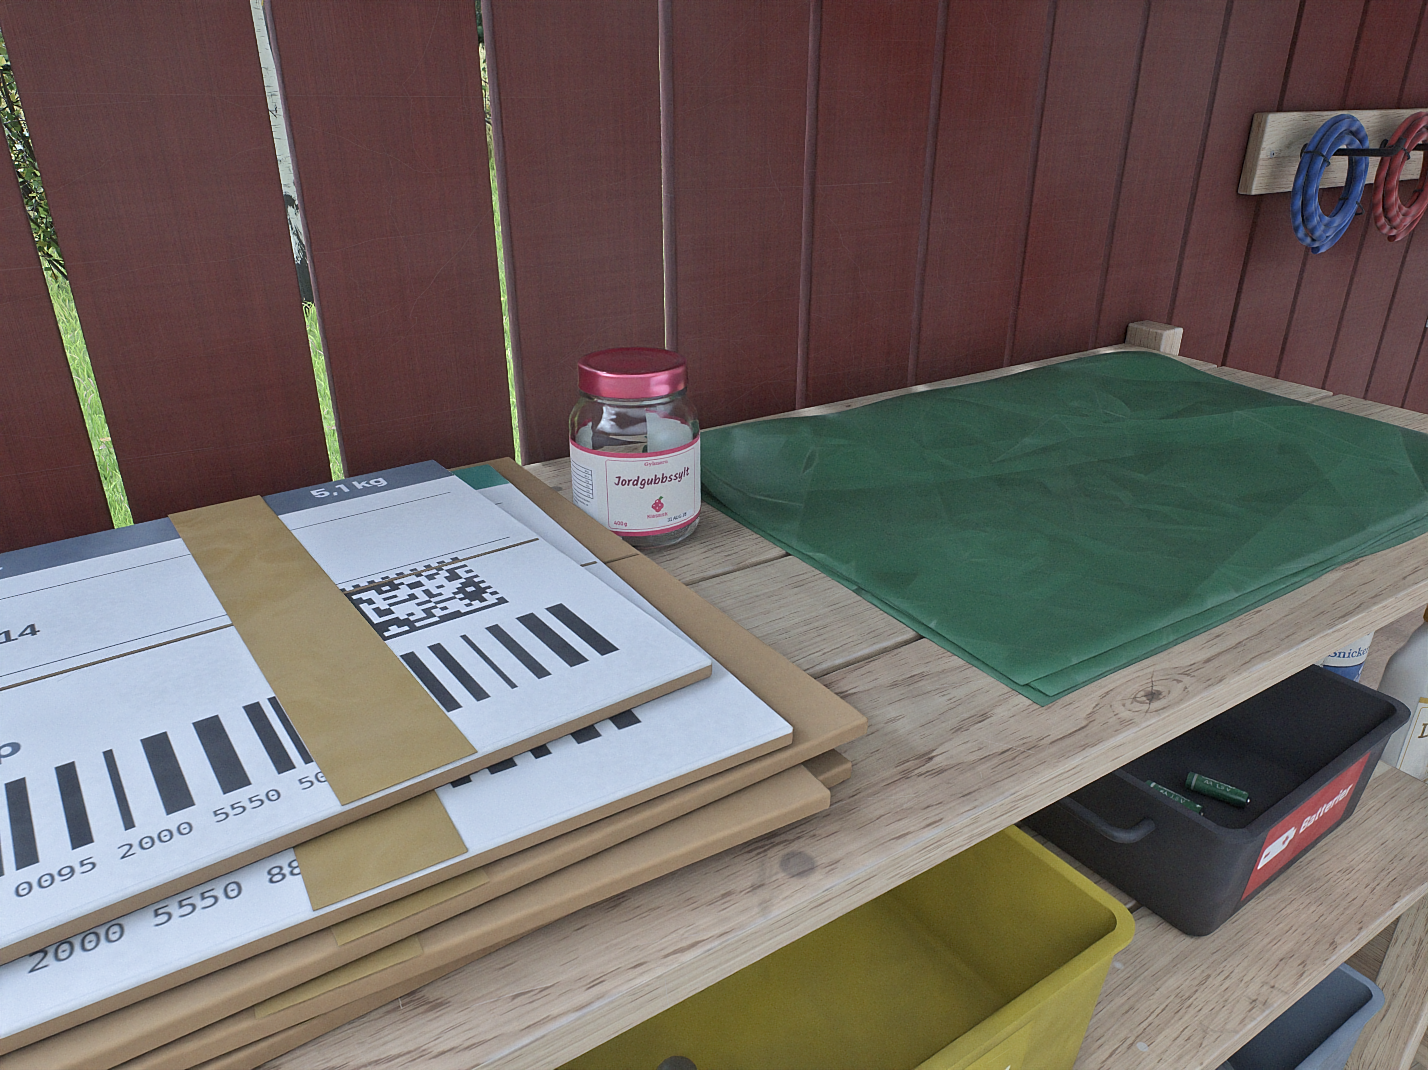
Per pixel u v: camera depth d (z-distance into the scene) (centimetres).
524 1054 28.2
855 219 79.2
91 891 27.3
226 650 38.8
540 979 30.0
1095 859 77.0
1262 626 49.5
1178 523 60.4
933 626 48.8
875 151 77.9
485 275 64.4
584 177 65.8
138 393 56.0
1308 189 101.7
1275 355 121.6
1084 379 84.5
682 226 71.0
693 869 34.2
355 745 33.2
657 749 34.5
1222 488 65.8
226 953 26.8
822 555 56.0
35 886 27.4
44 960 26.2
